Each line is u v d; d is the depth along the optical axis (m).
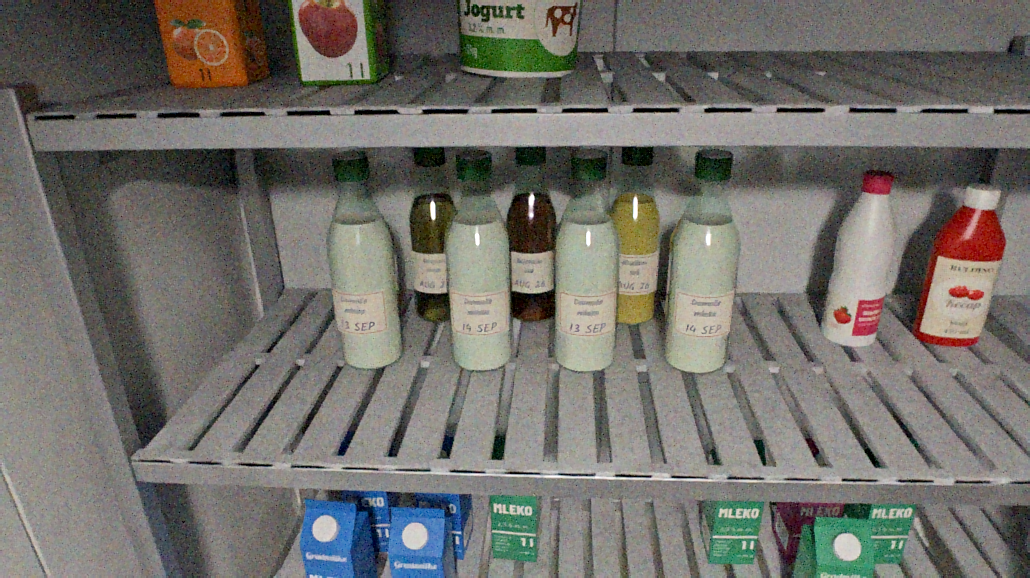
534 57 0.637
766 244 0.994
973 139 0.495
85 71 0.685
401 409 0.745
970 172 0.932
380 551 1.050
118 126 0.531
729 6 0.866
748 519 0.977
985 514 1.123
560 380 0.791
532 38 0.629
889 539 0.985
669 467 0.646
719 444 0.676
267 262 1.005
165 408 0.835
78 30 0.673
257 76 0.656
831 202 0.962
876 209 0.786
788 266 1.006
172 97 0.581
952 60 0.750
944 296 0.820
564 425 0.710
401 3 0.889
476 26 0.637
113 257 0.735
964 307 0.818
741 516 0.975
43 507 0.633
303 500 1.192
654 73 0.682
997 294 1.003
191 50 0.615
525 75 0.644
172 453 0.676
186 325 0.882
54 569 0.646
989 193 0.767
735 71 0.670
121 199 0.747
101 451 0.667
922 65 0.707
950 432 0.684
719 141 0.508
